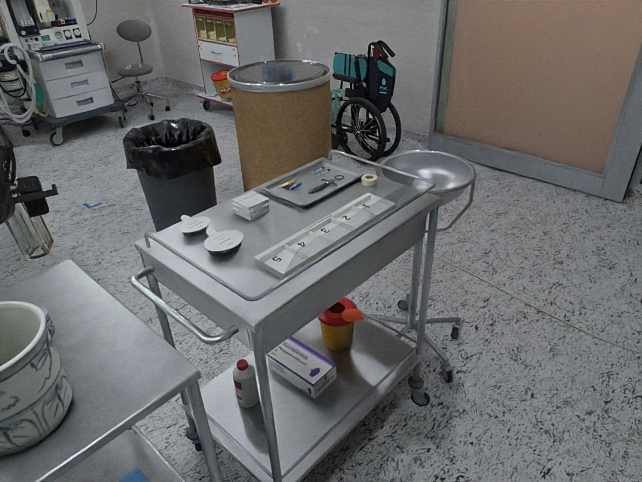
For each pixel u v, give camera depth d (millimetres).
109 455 1455
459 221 3046
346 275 1234
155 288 1334
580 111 3111
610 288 2452
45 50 4066
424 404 1876
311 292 1092
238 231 1247
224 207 1409
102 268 2743
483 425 1811
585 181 3250
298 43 4585
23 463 743
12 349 838
